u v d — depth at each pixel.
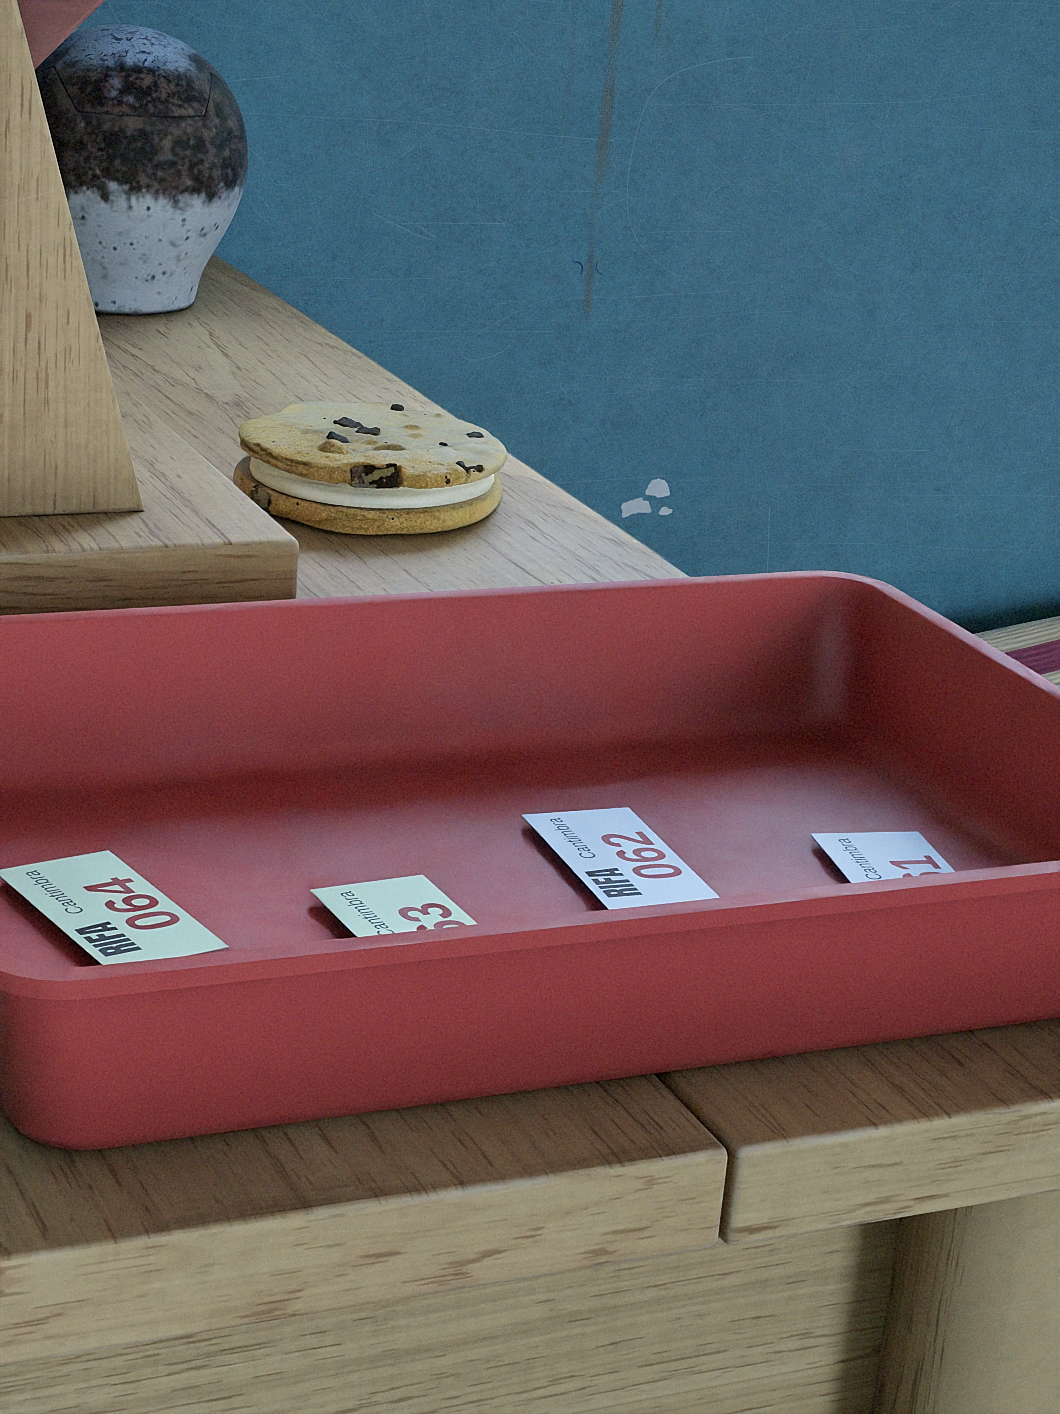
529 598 0.771
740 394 1.602
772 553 1.648
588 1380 0.670
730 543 1.634
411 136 1.465
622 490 1.592
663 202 1.539
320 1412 0.640
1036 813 0.731
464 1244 0.559
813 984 0.607
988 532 1.708
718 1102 0.598
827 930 0.601
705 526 1.623
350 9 1.427
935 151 1.598
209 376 1.156
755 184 1.558
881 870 0.712
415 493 0.966
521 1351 0.658
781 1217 0.590
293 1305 0.547
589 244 1.529
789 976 0.603
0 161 0.833
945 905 0.612
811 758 0.791
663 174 1.533
